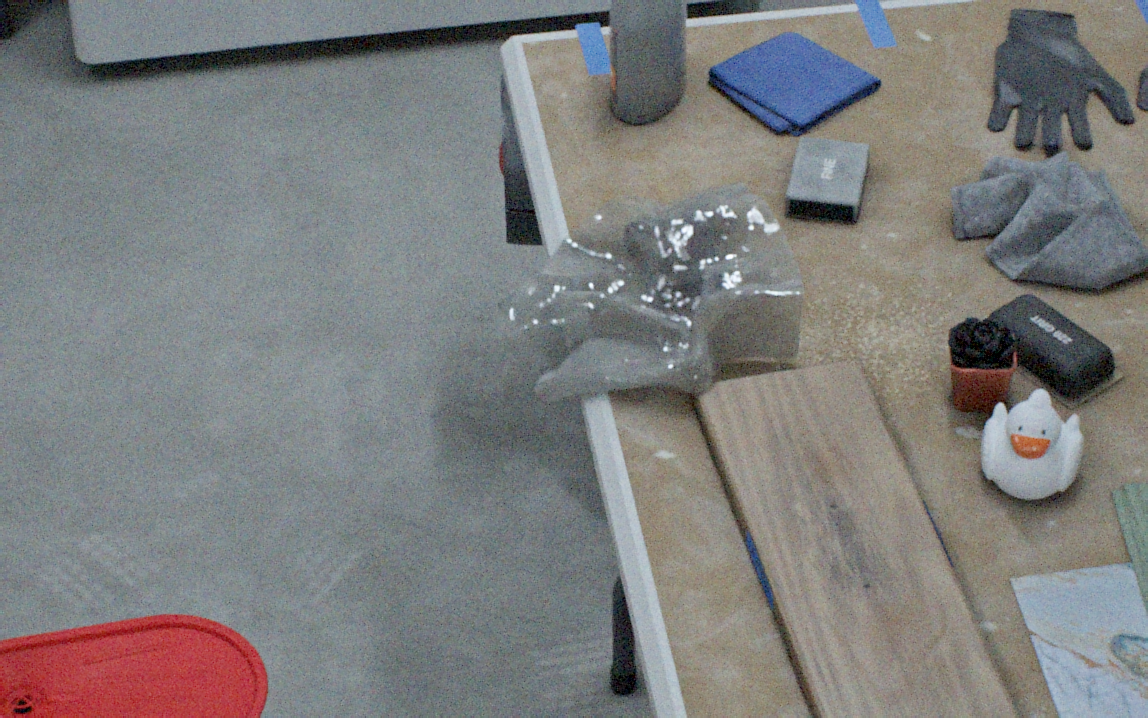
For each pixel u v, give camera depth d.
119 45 4.198
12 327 3.836
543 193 2.814
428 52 4.288
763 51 2.956
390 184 4.050
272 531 3.536
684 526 2.458
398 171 4.072
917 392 2.579
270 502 3.575
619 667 3.298
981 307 2.665
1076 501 2.469
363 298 3.865
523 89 2.937
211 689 2.810
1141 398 2.566
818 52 2.952
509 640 3.392
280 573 3.482
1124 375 2.590
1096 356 2.562
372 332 3.813
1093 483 2.486
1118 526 2.445
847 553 2.402
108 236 3.977
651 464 2.516
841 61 2.939
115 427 3.683
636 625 2.391
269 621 3.422
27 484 3.606
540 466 3.614
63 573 3.487
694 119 2.890
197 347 3.797
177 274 3.911
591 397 2.592
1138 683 2.307
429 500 3.572
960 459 2.512
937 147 2.849
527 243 3.429
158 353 3.790
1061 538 2.436
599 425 2.563
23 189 4.062
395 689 3.337
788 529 2.425
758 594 2.395
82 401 3.722
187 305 3.862
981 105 2.900
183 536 3.532
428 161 4.088
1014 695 2.303
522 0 4.250
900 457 2.490
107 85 4.246
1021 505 2.467
